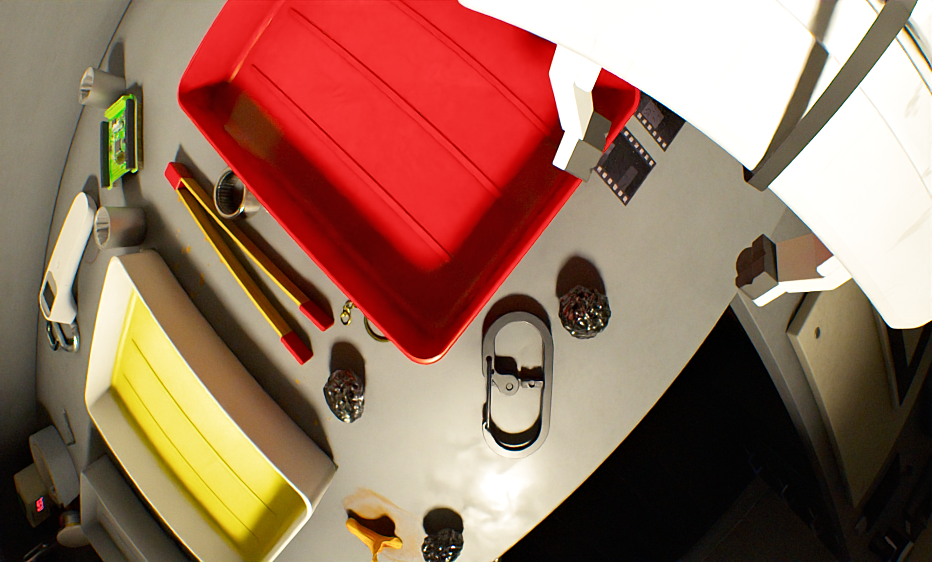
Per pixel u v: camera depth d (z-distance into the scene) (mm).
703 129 73
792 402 315
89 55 188
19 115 139
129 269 190
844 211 56
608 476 1194
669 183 197
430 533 249
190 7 197
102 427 220
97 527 292
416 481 241
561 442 228
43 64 140
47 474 285
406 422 234
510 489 237
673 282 206
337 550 260
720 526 1161
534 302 215
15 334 230
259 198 170
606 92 175
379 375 230
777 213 190
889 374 257
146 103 213
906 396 263
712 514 1196
